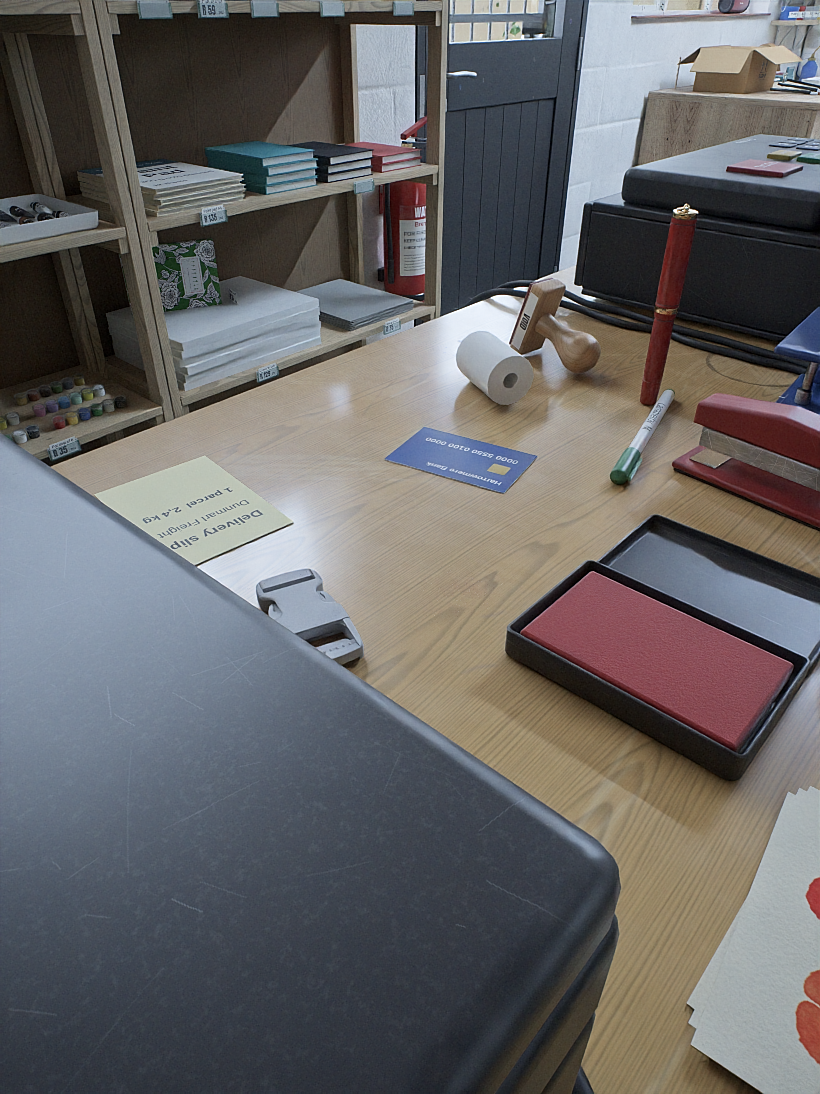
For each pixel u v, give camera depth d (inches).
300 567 15.87
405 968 3.29
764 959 9.16
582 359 23.34
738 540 16.65
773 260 24.91
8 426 60.69
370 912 3.49
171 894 3.57
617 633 13.37
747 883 10.15
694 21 128.61
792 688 12.18
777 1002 8.77
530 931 3.43
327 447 20.18
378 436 20.69
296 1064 2.99
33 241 52.04
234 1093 2.91
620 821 10.92
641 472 19.08
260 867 3.68
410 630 14.27
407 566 15.89
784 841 10.46
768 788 11.38
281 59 74.18
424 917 3.47
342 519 17.35
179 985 3.23
